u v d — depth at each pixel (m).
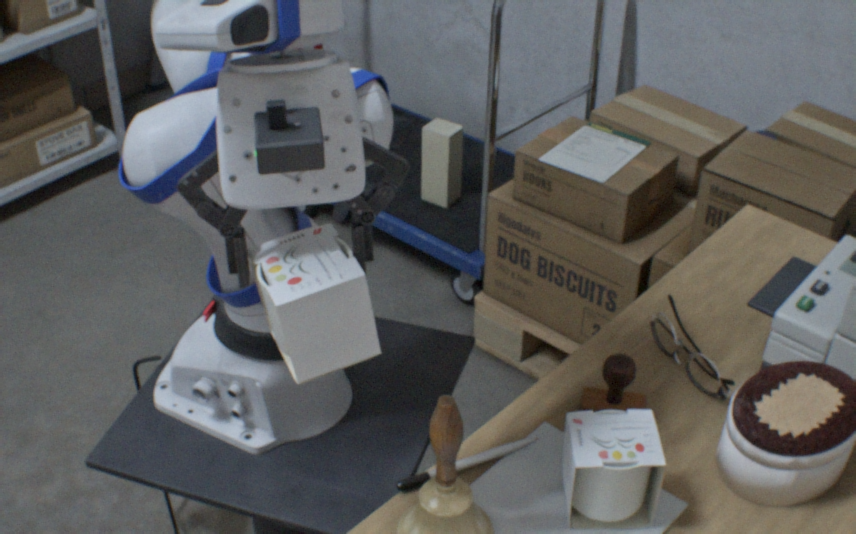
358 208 0.722
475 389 2.243
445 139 2.426
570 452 0.823
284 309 0.692
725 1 2.188
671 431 0.940
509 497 0.874
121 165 0.913
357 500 1.002
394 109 2.988
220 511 1.949
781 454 0.822
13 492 1.973
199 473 1.030
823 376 0.893
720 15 2.215
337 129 0.687
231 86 0.669
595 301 2.056
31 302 2.503
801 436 0.832
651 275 1.919
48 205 2.887
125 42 3.381
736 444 0.851
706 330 1.063
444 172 2.482
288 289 0.699
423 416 1.102
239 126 0.677
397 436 1.077
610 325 1.072
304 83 0.672
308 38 0.663
